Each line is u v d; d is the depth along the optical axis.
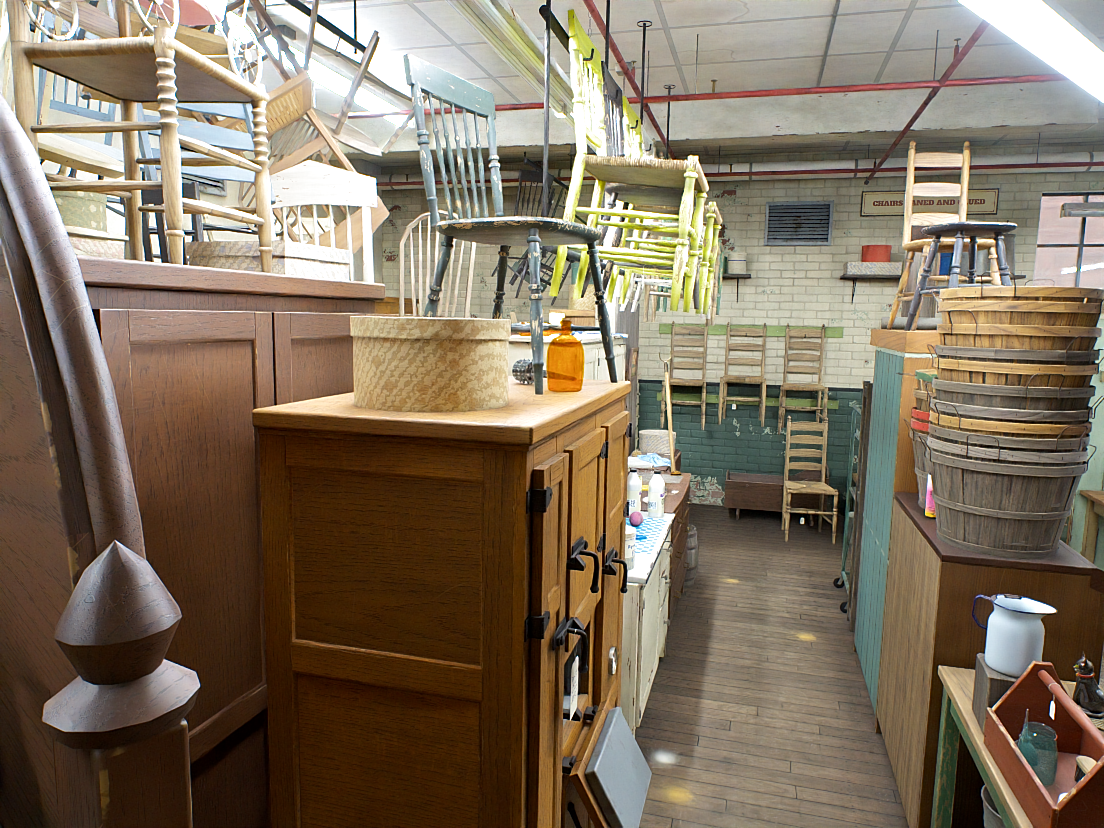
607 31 3.127
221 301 1.628
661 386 7.519
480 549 1.406
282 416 1.453
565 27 4.066
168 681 0.537
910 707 2.722
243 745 1.758
